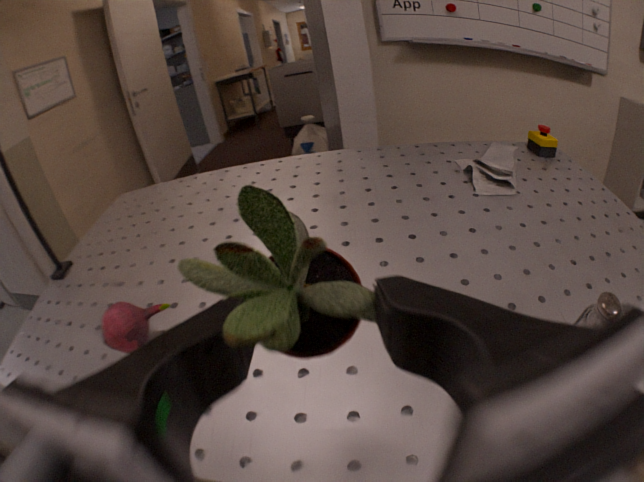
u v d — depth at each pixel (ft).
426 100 3.307
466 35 2.610
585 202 1.400
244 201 0.350
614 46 1.992
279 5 21.864
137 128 5.675
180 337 0.234
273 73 7.736
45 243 1.549
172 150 7.497
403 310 0.238
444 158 2.090
